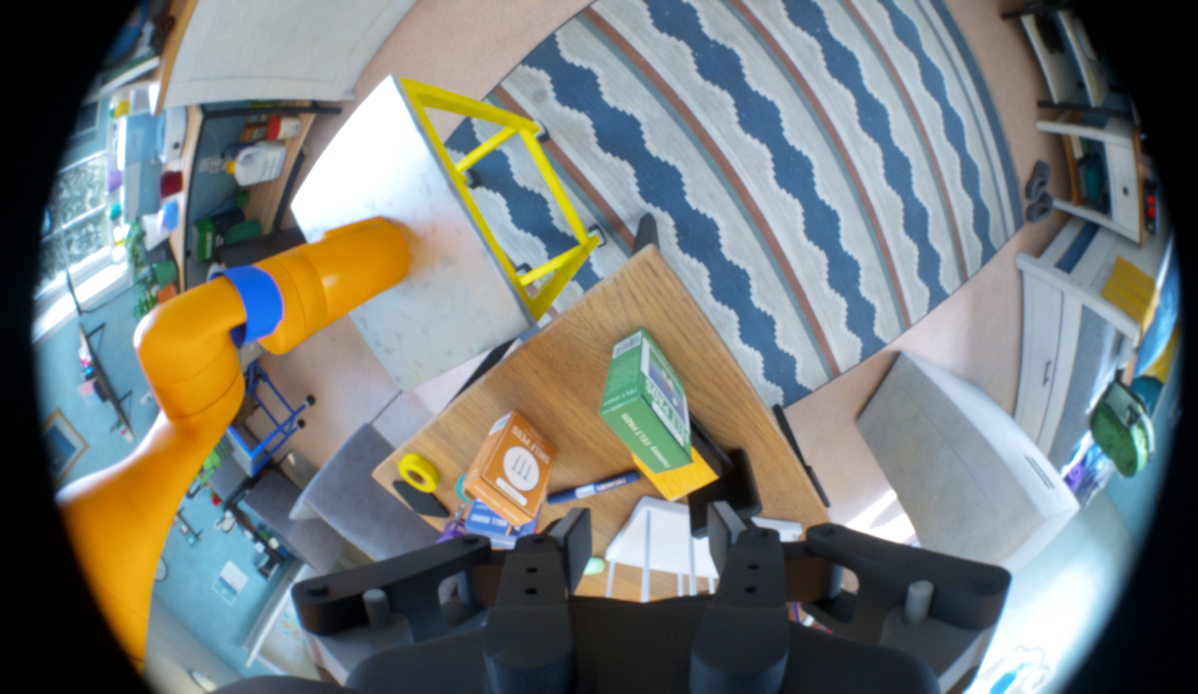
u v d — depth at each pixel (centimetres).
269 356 153.4
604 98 79.0
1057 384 57.8
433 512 48.3
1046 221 56.6
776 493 36.5
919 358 97.5
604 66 74.5
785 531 37.7
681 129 80.7
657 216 93.3
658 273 26.0
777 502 37.3
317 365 145.7
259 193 86.7
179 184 36.2
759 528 7.7
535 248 102.2
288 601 229.7
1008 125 48.0
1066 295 44.0
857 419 117.3
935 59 49.5
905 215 78.6
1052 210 52.6
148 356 7.5
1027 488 33.2
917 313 92.3
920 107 60.4
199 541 123.5
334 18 43.7
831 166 77.8
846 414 116.8
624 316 28.1
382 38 69.1
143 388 65.2
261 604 148.7
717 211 90.1
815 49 61.8
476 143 88.1
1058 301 49.8
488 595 7.2
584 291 107.0
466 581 7.2
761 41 64.3
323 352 139.9
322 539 179.3
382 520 95.5
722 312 104.1
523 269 98.3
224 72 26.3
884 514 147.7
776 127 75.9
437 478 42.6
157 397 8.7
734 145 80.6
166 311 9.5
